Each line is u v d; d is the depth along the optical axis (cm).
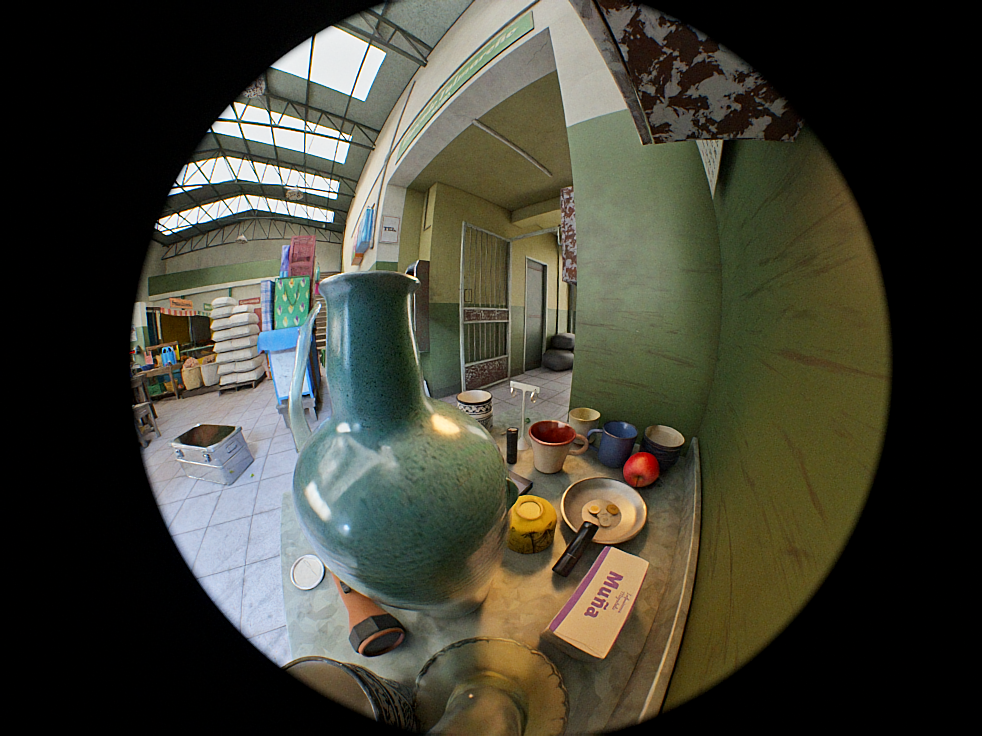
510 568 19.4
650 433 41.4
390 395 9.0
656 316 43.6
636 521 23.8
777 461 6.9
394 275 8.2
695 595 7.5
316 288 312.4
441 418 11.8
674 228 34.9
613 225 45.4
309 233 732.7
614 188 41.7
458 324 277.2
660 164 30.6
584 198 48.4
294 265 130.8
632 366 49.9
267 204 379.6
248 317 198.9
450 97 78.1
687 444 40.6
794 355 7.2
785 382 8.2
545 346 442.4
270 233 536.0
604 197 44.5
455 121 102.0
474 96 75.6
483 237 278.0
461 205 237.5
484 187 227.6
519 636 10.0
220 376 176.8
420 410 10.7
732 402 21.0
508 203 277.1
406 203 210.0
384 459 7.8
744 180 9.8
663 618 7.5
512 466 41.9
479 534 8.0
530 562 20.3
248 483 60.8
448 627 10.4
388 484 7.1
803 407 5.4
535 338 423.3
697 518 16.9
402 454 8.4
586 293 55.4
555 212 262.0
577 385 62.1
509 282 318.2
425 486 7.7
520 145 141.6
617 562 14.1
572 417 48.3
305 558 11.9
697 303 35.8
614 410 54.9
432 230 218.6
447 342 269.2
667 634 5.1
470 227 257.7
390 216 199.9
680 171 28.0
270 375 279.5
